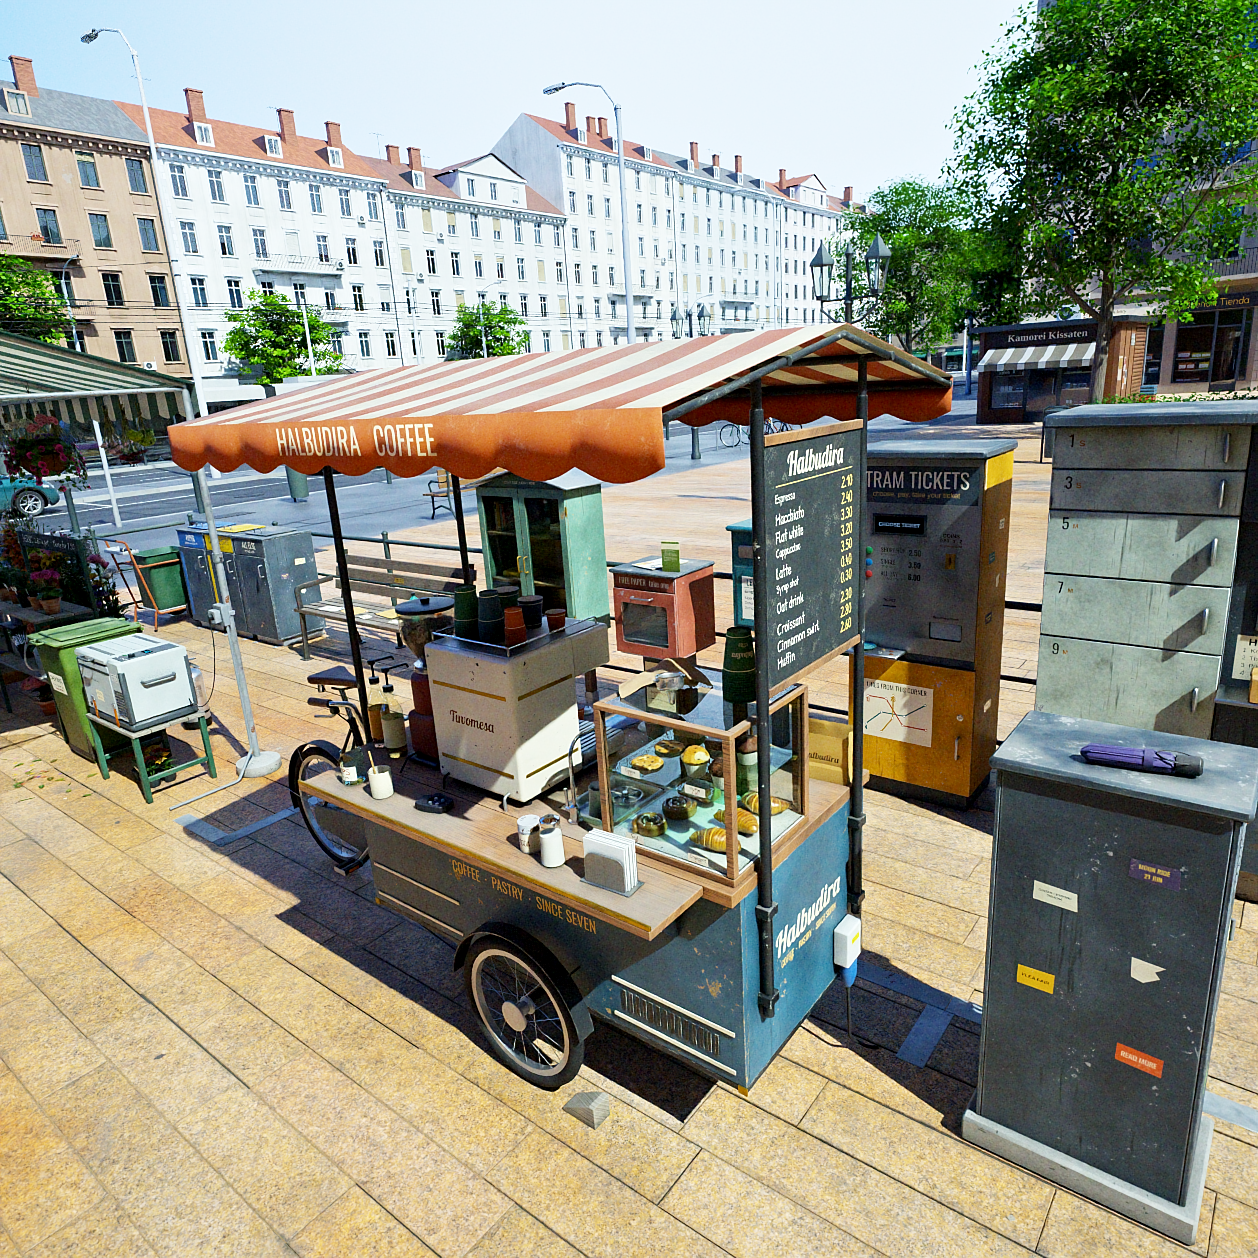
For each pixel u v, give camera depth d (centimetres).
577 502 540.2
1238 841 183.6
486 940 267.2
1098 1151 221.7
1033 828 210.6
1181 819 189.4
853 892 262.8
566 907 252.6
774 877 222.4
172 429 251.2
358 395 239.6
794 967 239.4
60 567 628.2
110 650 489.8
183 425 248.3
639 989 241.0
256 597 776.5
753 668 215.4
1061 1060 221.6
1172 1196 212.6
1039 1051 224.8
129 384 488.9
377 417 192.4
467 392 208.2
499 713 248.0
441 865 288.7
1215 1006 196.5
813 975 250.8
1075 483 334.5
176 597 877.2
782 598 201.6
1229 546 308.6
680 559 523.5
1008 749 214.8
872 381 266.0
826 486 212.3
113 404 524.1
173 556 868.7
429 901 299.3
